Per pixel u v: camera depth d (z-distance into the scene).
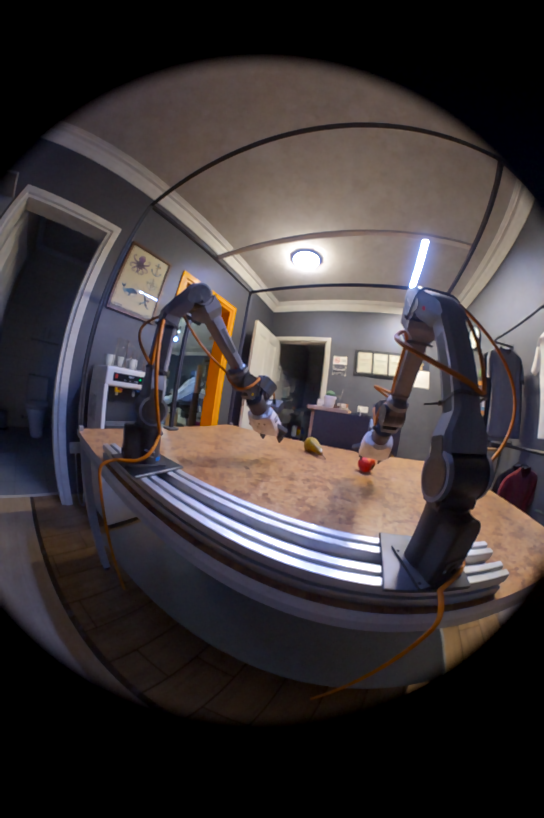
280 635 0.302
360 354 2.674
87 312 0.931
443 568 0.087
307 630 0.318
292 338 3.199
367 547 0.195
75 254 1.647
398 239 1.251
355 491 0.485
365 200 0.970
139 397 0.394
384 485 0.527
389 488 0.500
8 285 0.550
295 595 0.150
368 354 2.618
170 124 0.353
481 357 0.150
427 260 1.323
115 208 0.801
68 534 0.585
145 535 0.699
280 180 0.977
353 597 0.128
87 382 1.018
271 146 0.648
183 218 1.366
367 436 0.565
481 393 0.135
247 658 0.200
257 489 0.459
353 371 2.721
